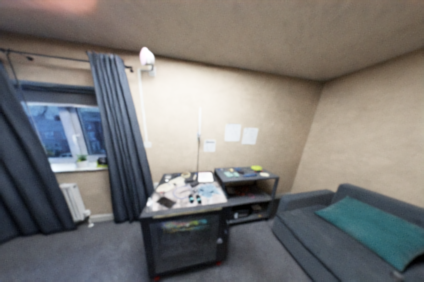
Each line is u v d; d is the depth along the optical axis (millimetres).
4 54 745
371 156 984
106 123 857
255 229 1158
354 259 658
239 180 1010
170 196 755
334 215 895
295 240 851
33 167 861
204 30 679
